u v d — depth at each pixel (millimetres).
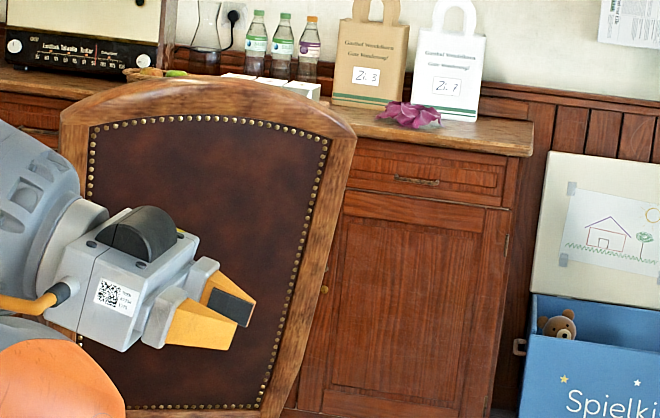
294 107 2268
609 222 4051
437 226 3676
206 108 2229
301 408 3839
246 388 2550
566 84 4060
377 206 3692
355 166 3683
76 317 726
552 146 4093
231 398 2553
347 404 3815
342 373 3803
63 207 754
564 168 4057
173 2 4018
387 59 3911
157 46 3932
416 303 3730
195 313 729
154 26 3911
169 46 4036
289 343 2515
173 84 2199
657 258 4040
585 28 4020
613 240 4054
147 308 719
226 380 2526
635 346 4070
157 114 2213
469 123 3877
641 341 4064
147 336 724
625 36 3815
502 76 4086
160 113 2214
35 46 3958
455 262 3690
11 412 1286
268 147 2298
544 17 4033
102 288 720
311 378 3817
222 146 2275
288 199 2359
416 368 3765
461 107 3903
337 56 3944
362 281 3742
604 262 4064
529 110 4076
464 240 3674
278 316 2483
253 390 2557
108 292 719
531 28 4045
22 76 3880
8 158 744
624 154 4056
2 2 4291
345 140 2324
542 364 3732
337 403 3820
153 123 2225
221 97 2226
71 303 725
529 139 3699
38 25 3947
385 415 3804
